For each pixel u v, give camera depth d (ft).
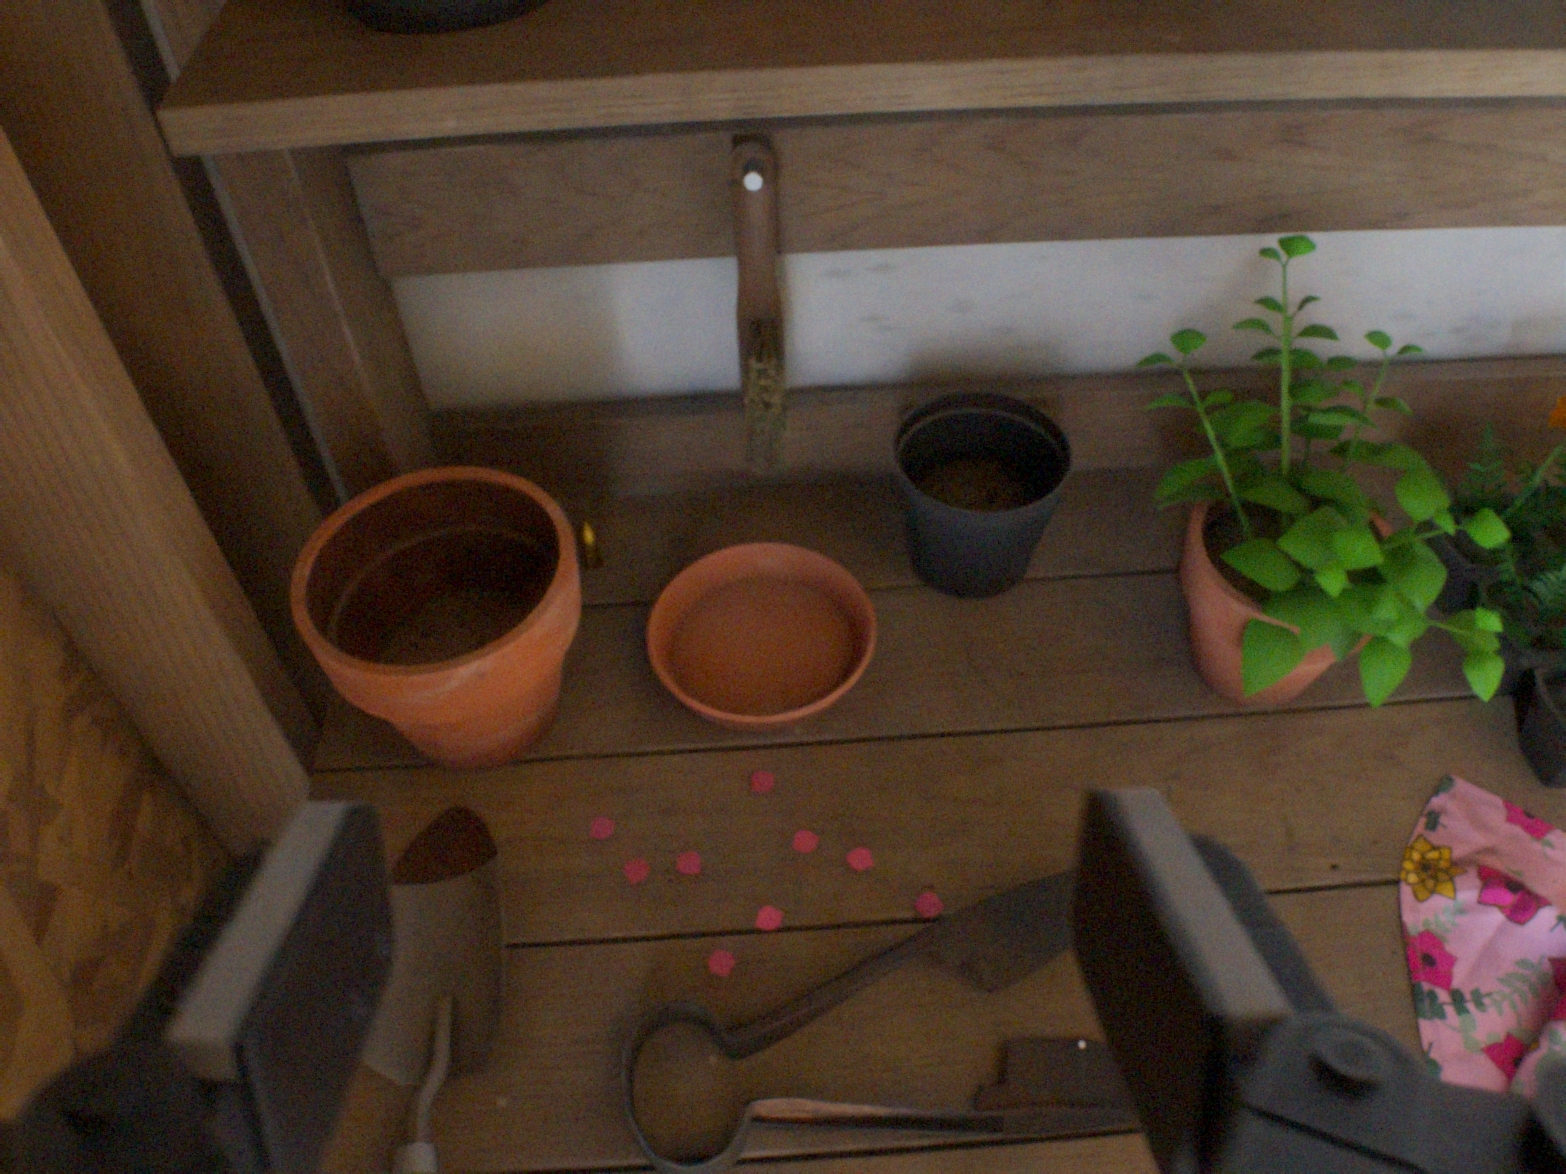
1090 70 1.454
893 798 2.234
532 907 2.101
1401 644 1.865
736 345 2.580
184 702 2.323
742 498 2.763
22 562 2.007
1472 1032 1.903
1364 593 1.810
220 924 0.357
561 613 2.047
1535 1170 0.271
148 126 1.993
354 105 1.429
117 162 2.037
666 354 2.587
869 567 2.615
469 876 2.117
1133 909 0.372
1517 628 2.205
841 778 2.265
